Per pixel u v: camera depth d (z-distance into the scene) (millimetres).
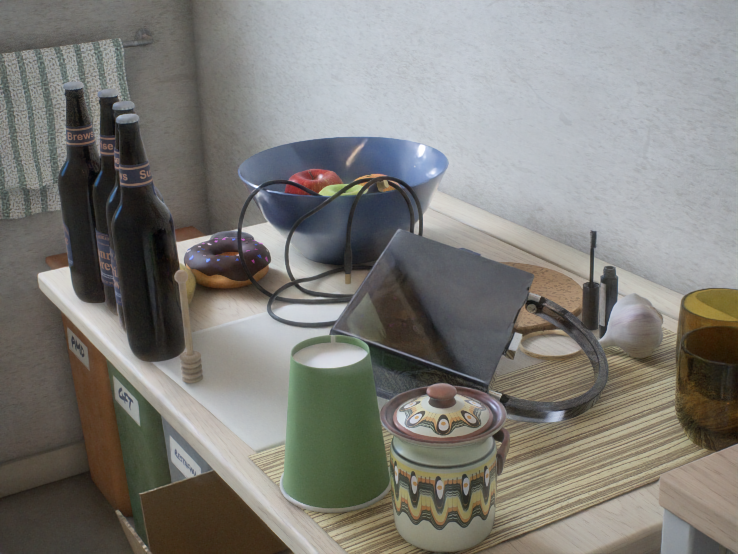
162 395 1098
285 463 922
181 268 1304
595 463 955
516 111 1457
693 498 671
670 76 1221
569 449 977
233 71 2155
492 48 1471
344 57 1794
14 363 2293
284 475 928
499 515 890
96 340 1238
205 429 1034
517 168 1481
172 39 2261
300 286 1318
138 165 1101
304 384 880
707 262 1234
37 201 2191
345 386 876
